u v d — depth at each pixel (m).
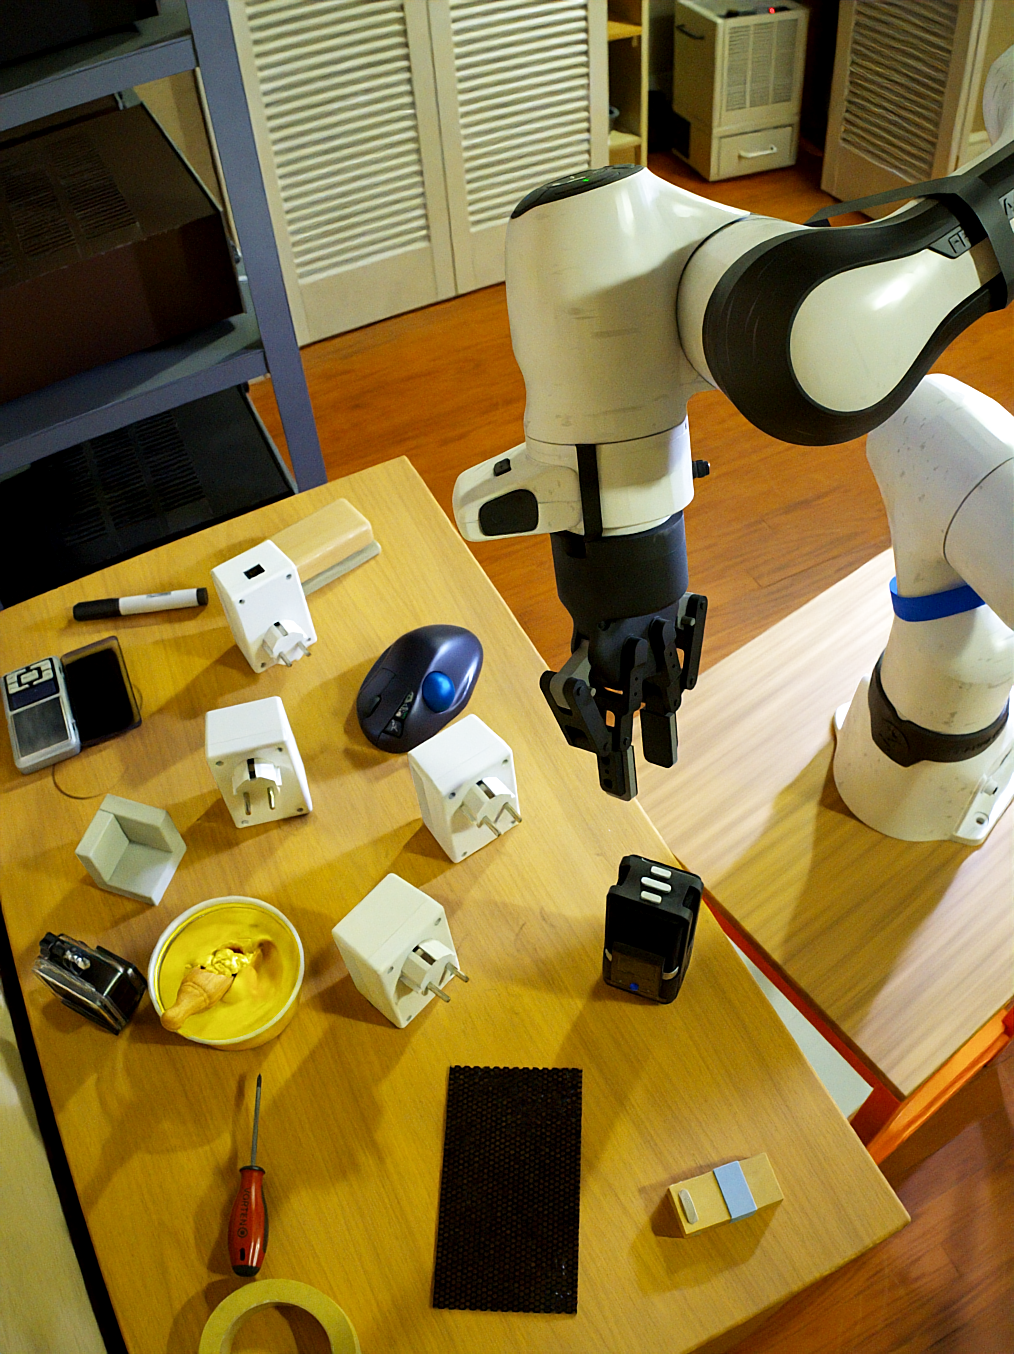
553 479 0.581
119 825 0.886
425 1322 0.679
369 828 0.921
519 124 2.562
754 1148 0.738
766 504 2.304
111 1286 0.699
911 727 0.894
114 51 0.914
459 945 0.852
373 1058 0.799
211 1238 0.720
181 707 1.012
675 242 0.548
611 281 0.530
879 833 0.992
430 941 0.767
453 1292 0.691
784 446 2.414
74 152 1.274
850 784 1.003
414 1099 0.778
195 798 0.950
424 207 2.619
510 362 2.659
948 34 2.432
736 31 2.817
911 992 0.895
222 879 0.899
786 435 0.511
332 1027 0.815
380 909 0.768
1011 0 2.771
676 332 0.564
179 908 0.884
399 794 0.940
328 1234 0.719
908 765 0.926
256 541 1.140
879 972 0.909
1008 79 0.519
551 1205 0.724
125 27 0.949
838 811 1.009
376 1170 0.746
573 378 0.556
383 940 0.752
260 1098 0.783
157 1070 0.799
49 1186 0.746
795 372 0.476
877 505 2.285
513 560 2.246
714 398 2.530
